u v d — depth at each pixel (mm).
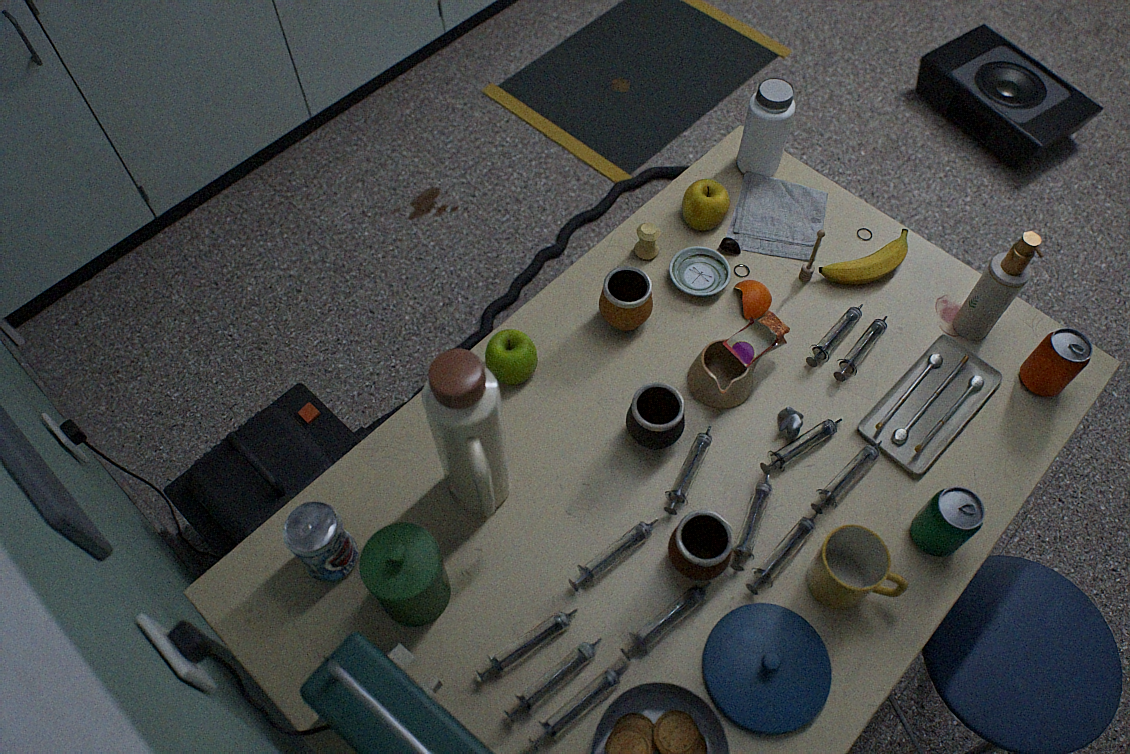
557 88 2642
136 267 2287
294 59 2238
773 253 1368
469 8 2610
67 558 810
